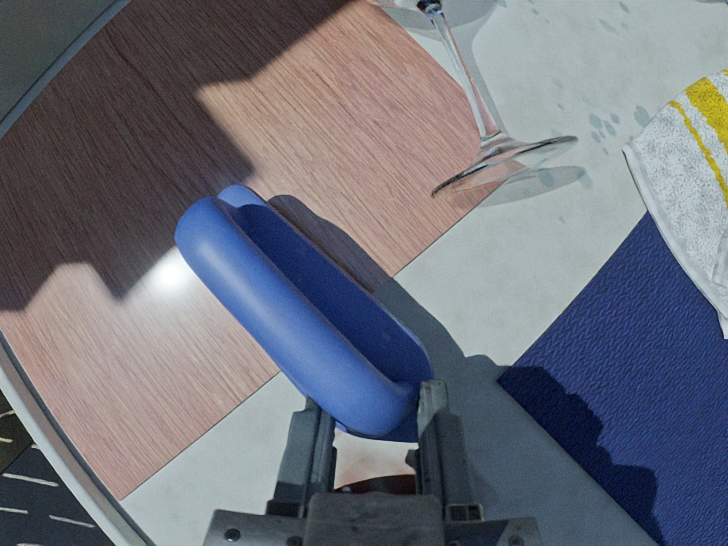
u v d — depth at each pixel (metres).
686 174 0.222
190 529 0.252
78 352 0.254
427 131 0.246
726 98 0.206
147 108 0.253
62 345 0.255
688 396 0.234
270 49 0.250
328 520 0.090
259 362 0.248
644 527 0.234
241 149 0.250
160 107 0.253
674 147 0.224
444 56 0.248
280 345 0.163
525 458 0.243
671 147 0.225
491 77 0.246
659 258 0.236
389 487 0.246
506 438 0.244
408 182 0.246
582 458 0.237
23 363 0.256
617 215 0.242
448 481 0.135
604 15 0.243
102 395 0.253
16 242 0.257
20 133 0.258
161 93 0.253
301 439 0.152
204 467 0.252
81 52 0.257
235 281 0.164
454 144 0.245
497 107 0.246
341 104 0.248
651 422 0.235
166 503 0.253
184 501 0.252
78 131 0.256
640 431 0.235
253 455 0.250
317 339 0.163
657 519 0.234
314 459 0.145
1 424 1.110
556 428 0.238
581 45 0.244
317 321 0.165
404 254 0.246
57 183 0.256
